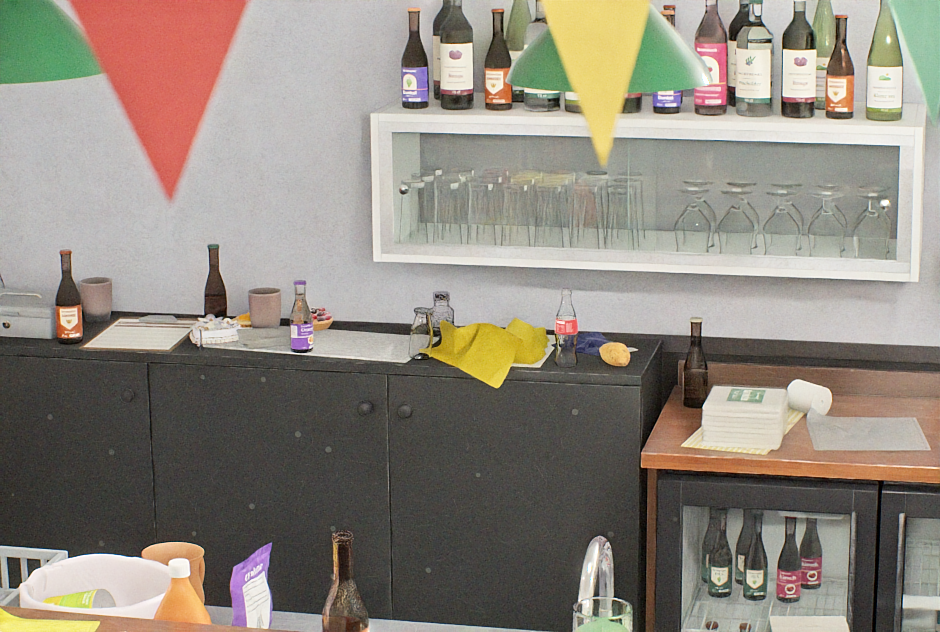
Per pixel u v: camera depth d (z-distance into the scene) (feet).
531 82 9.195
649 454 14.990
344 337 16.751
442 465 16.085
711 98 15.170
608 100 3.140
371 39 16.644
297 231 17.135
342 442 16.218
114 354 16.466
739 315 16.507
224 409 16.369
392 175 15.569
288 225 17.140
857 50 15.851
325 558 16.468
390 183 15.585
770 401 15.109
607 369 15.783
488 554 16.167
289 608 16.633
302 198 17.062
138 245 17.462
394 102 16.048
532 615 16.203
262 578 11.479
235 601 11.272
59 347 16.584
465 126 15.367
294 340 16.244
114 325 17.215
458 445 16.020
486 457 15.994
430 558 16.278
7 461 16.885
